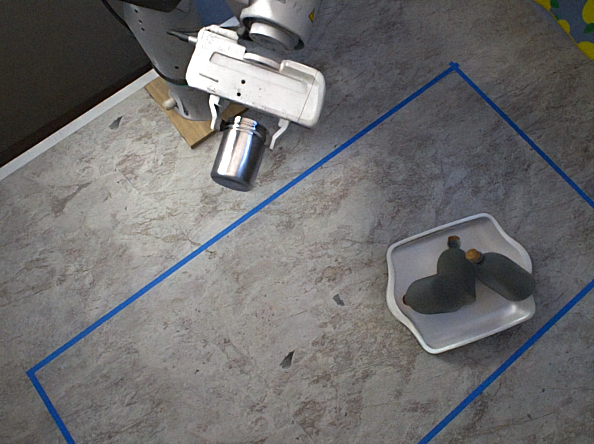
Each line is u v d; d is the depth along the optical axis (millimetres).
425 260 742
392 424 687
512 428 685
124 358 711
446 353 713
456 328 713
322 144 807
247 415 690
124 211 774
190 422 687
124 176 791
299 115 453
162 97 813
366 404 694
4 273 746
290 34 431
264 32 425
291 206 777
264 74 450
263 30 425
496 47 859
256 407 693
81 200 779
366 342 718
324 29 869
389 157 800
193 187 786
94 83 1652
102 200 779
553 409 692
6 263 751
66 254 755
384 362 710
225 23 876
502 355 713
